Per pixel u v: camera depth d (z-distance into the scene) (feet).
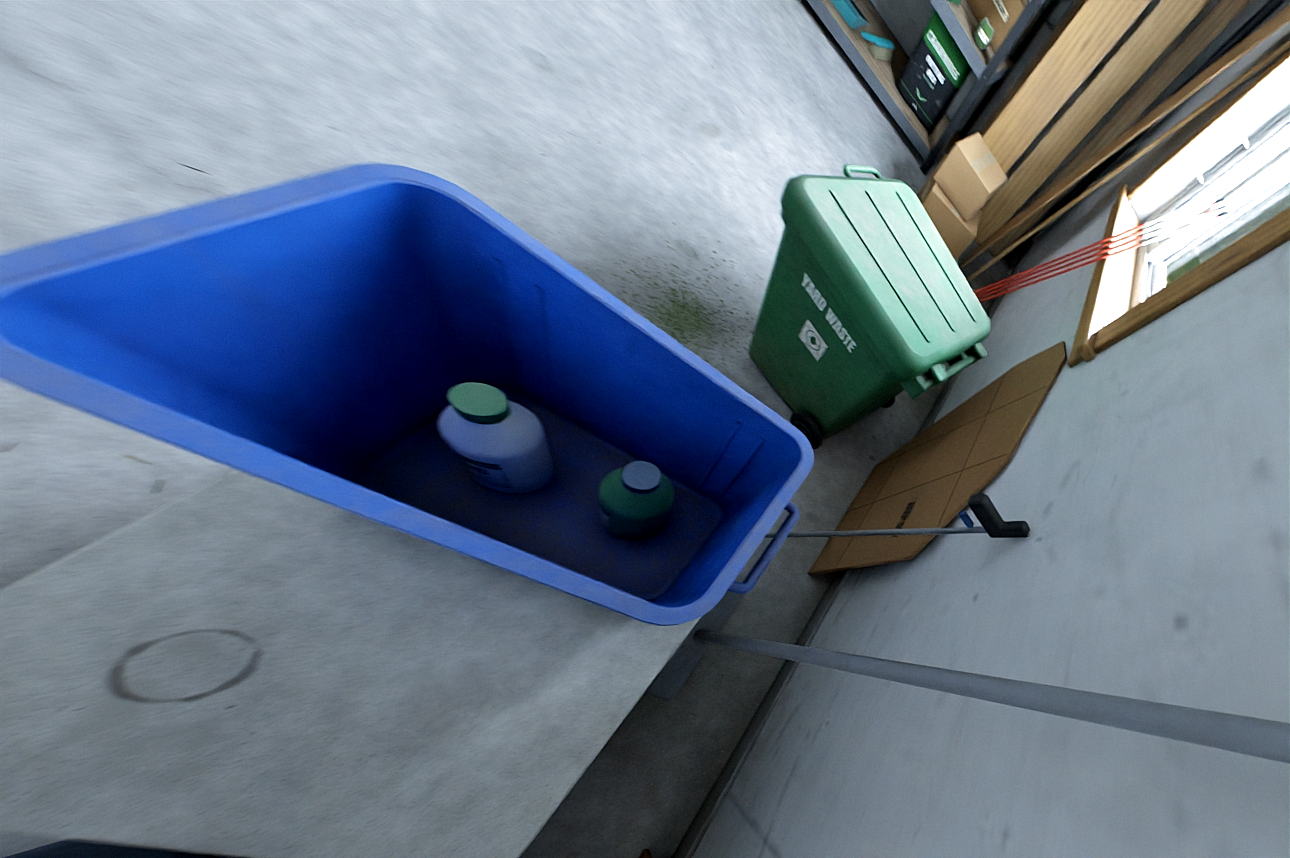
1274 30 4.064
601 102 3.591
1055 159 6.547
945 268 3.256
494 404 1.163
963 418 3.763
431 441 1.469
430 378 1.361
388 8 2.781
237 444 0.735
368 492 0.820
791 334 3.312
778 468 1.627
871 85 6.226
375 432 1.313
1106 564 1.589
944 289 3.194
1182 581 1.312
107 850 1.323
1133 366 2.393
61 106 1.907
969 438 3.360
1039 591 1.770
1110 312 3.302
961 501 2.740
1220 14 5.396
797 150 5.065
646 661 1.736
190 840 1.037
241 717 1.120
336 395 1.143
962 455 3.227
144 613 1.067
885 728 1.952
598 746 1.575
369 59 2.655
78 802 0.964
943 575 2.478
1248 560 1.201
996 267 7.906
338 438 1.223
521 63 3.243
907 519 3.120
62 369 0.649
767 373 3.866
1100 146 6.505
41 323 0.675
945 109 6.529
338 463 1.261
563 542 1.641
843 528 3.955
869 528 3.511
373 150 2.564
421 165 2.698
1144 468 1.775
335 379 1.116
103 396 0.665
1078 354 2.973
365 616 1.294
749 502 1.768
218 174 2.154
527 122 3.171
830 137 5.547
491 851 1.346
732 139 4.442
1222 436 1.569
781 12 5.501
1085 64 5.660
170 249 0.745
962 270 7.021
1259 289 1.978
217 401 0.930
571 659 1.584
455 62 2.957
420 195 1.000
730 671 3.181
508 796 1.398
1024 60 6.669
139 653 1.051
